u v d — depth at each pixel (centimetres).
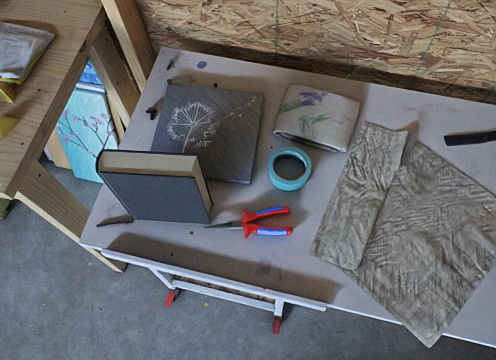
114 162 79.1
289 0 103.8
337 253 94.5
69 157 182.4
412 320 88.7
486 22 95.9
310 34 112.0
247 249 96.2
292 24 110.4
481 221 97.1
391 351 158.5
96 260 176.5
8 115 99.0
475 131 106.9
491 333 87.3
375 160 104.3
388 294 91.0
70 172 194.0
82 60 108.8
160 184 80.4
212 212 100.2
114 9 108.4
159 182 79.6
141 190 83.8
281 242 96.7
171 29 123.3
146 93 115.1
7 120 96.0
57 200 117.0
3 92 98.6
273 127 109.3
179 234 98.2
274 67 117.3
